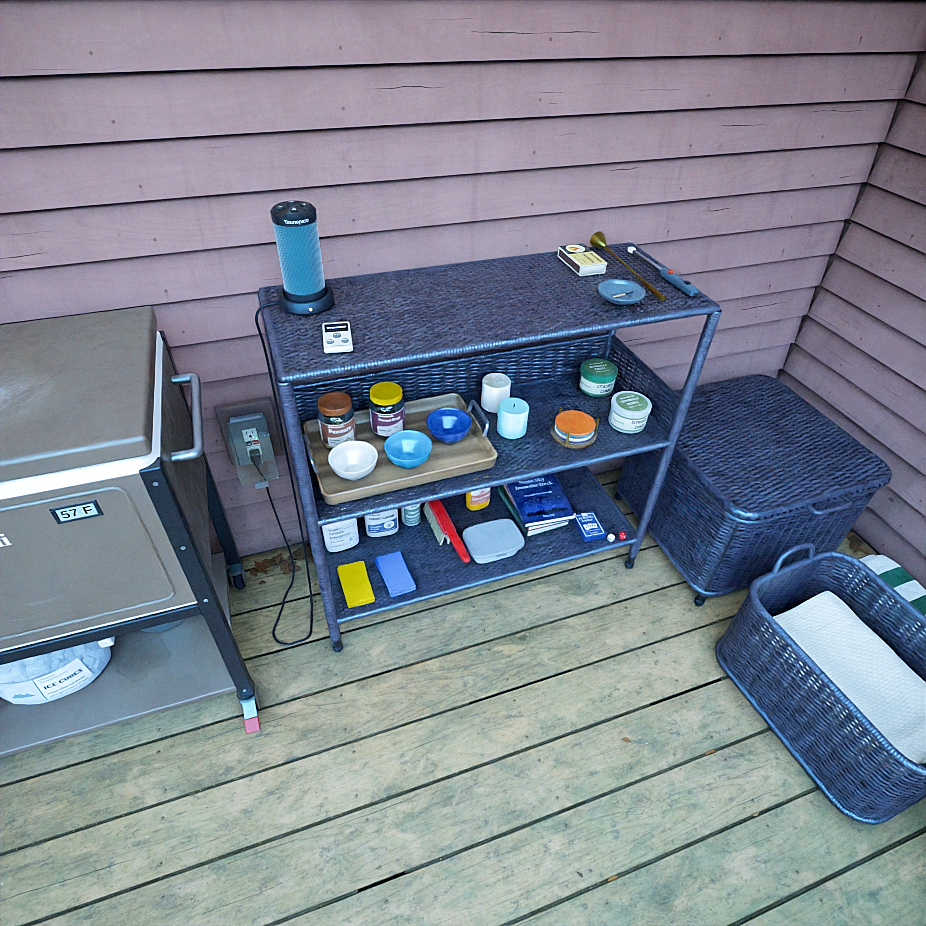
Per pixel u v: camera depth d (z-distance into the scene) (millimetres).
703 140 1425
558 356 1626
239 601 1673
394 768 1353
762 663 1419
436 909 1160
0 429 864
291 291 1141
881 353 1731
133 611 1075
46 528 904
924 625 1371
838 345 1865
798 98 1433
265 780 1327
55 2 918
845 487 1511
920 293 1593
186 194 1135
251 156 1137
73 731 1256
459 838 1252
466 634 1615
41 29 928
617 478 2088
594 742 1408
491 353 1539
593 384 1574
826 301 1872
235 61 1030
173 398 1149
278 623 1624
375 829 1261
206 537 1186
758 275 1769
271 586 1713
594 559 1818
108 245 1148
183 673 1360
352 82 1116
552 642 1603
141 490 917
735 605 1706
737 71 1348
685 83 1324
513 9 1127
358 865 1211
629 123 1344
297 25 1032
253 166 1147
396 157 1222
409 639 1599
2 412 894
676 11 1224
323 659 1549
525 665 1551
